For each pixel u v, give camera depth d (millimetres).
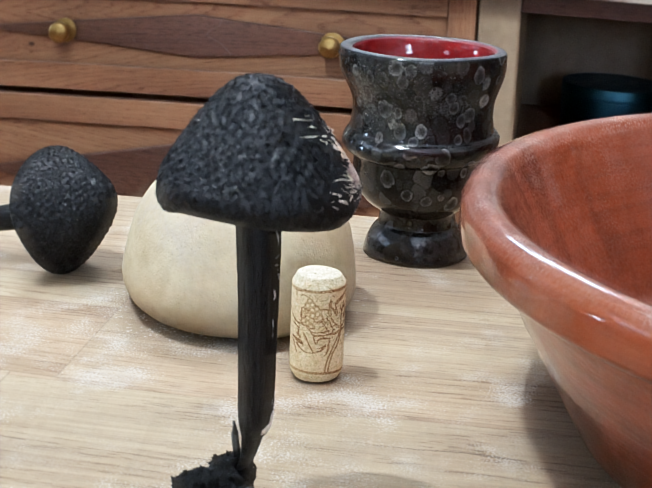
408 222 696
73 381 537
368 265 696
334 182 391
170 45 1968
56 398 521
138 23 1967
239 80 399
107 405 517
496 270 434
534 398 541
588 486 468
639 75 2439
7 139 2059
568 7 1856
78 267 665
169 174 394
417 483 467
